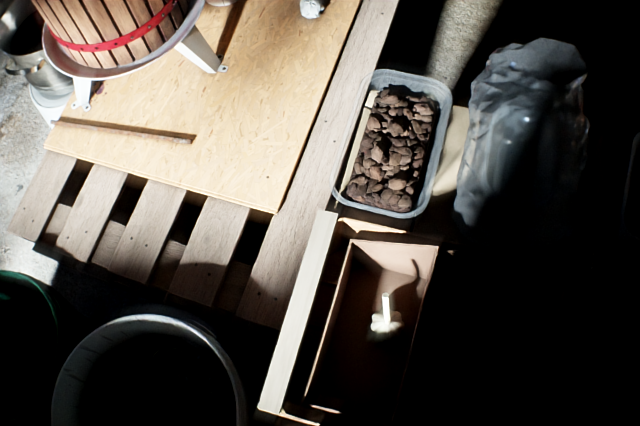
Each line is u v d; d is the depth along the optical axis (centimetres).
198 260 114.5
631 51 159.0
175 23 115.6
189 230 131.4
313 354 86.4
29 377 133.4
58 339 103.9
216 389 102.6
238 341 134.2
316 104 125.4
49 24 106.2
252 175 119.6
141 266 115.0
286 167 119.6
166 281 115.0
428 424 80.0
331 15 136.0
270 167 120.0
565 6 168.0
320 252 80.4
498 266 77.6
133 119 128.5
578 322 72.7
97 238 118.8
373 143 87.0
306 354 86.5
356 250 86.4
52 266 146.4
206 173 120.8
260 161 120.8
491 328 85.0
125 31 106.8
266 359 131.8
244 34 135.9
